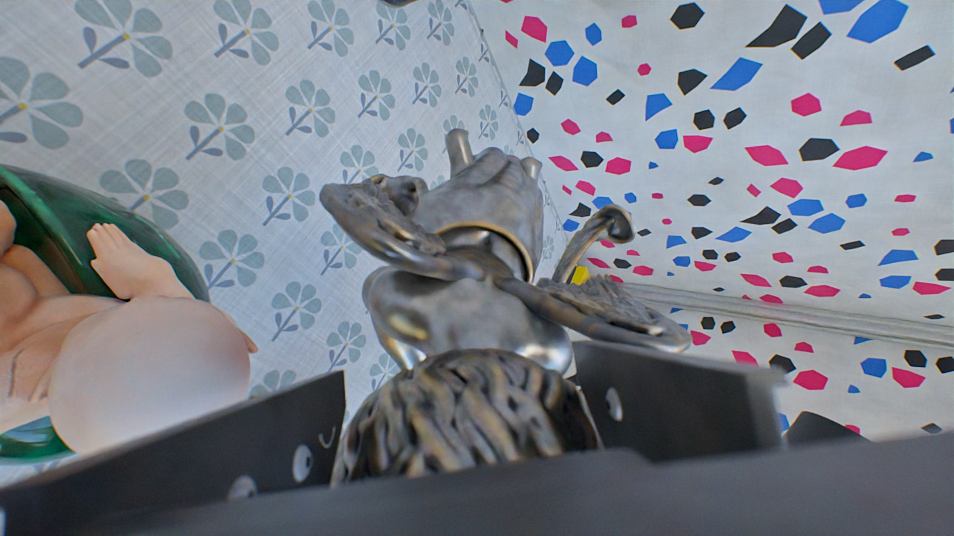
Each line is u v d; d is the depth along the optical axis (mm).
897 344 684
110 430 131
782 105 493
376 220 113
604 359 87
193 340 147
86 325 146
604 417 91
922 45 396
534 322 158
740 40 458
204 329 153
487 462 83
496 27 573
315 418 89
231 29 332
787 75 466
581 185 751
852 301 693
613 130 626
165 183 307
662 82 534
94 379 130
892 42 403
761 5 425
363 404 114
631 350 74
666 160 628
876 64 423
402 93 484
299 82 382
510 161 239
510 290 164
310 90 392
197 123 320
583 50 545
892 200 528
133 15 283
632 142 628
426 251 125
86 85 267
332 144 416
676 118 566
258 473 64
